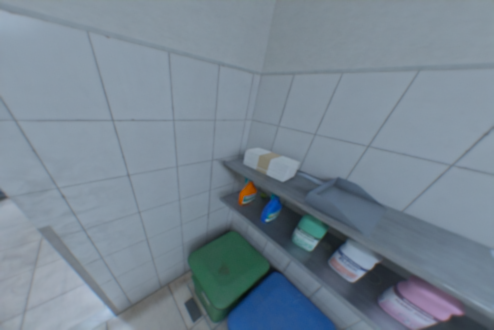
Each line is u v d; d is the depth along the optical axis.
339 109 0.608
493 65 0.362
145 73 0.533
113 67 0.479
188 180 0.897
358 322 0.789
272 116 0.840
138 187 0.732
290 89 0.729
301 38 0.639
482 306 0.287
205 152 0.867
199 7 0.530
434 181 0.477
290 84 0.723
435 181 0.475
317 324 0.790
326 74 0.609
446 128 0.434
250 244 1.204
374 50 0.496
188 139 0.762
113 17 0.429
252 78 0.805
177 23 0.516
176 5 0.493
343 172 0.656
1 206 1.960
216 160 0.951
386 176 0.557
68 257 0.699
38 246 1.546
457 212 0.460
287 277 1.101
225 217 1.380
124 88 0.519
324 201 0.485
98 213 0.681
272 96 0.808
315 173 0.748
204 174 0.950
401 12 0.438
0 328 1.027
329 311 0.906
